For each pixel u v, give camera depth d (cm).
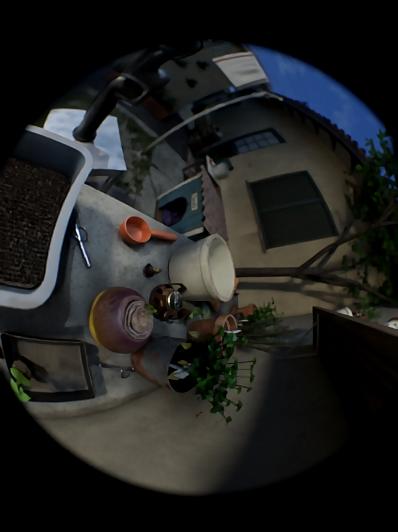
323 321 33.9
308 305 129.4
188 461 5.9
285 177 169.4
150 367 21.7
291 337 66.1
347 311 31.6
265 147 189.1
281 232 165.6
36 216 8.7
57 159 8.5
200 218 113.7
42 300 7.3
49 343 10.8
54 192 11.1
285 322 110.9
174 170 202.4
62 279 16.4
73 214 18.7
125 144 110.7
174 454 7.2
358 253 56.1
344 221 114.8
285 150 167.6
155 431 12.4
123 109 91.3
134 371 23.8
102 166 35.4
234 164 217.2
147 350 24.4
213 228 115.7
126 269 30.1
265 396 23.0
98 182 88.5
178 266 40.2
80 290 19.5
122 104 85.6
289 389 22.8
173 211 164.5
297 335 66.6
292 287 143.3
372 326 8.9
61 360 11.6
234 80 35.9
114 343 15.9
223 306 75.1
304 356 38.2
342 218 116.5
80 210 20.1
